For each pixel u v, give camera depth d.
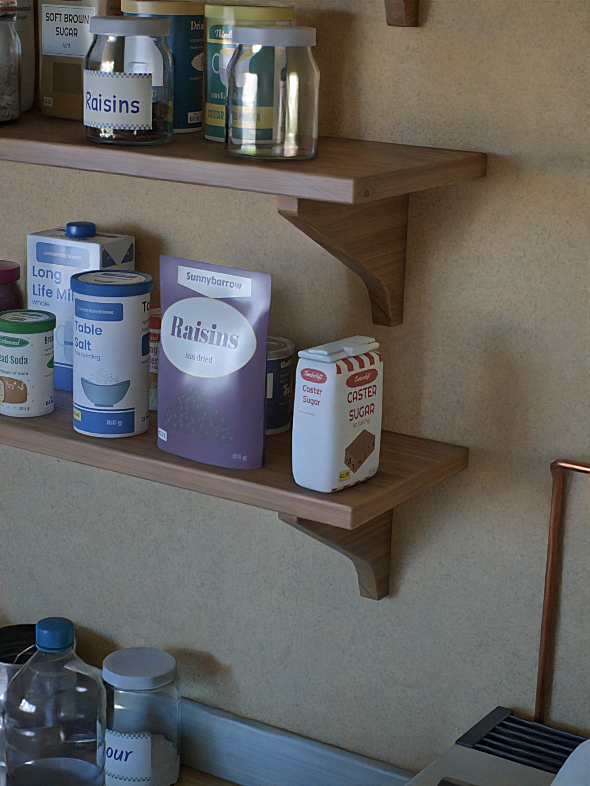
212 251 1.680
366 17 1.529
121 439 1.547
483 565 1.582
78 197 1.761
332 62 1.558
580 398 1.491
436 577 1.614
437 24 1.491
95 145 1.442
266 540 1.719
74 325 1.542
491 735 1.534
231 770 1.784
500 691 1.601
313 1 1.556
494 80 1.472
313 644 1.713
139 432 1.563
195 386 1.476
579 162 1.445
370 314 1.593
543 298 1.490
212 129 1.502
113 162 1.419
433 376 1.569
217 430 1.470
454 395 1.561
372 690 1.684
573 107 1.437
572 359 1.487
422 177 1.388
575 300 1.474
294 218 1.392
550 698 1.572
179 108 1.551
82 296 1.522
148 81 1.427
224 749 1.783
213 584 1.770
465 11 1.474
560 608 1.546
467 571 1.594
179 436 1.498
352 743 1.712
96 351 1.528
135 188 1.717
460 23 1.479
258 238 1.646
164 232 1.708
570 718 1.565
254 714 1.776
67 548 1.876
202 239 1.683
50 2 1.619
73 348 1.552
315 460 1.405
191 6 1.530
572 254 1.466
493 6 1.458
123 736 1.729
